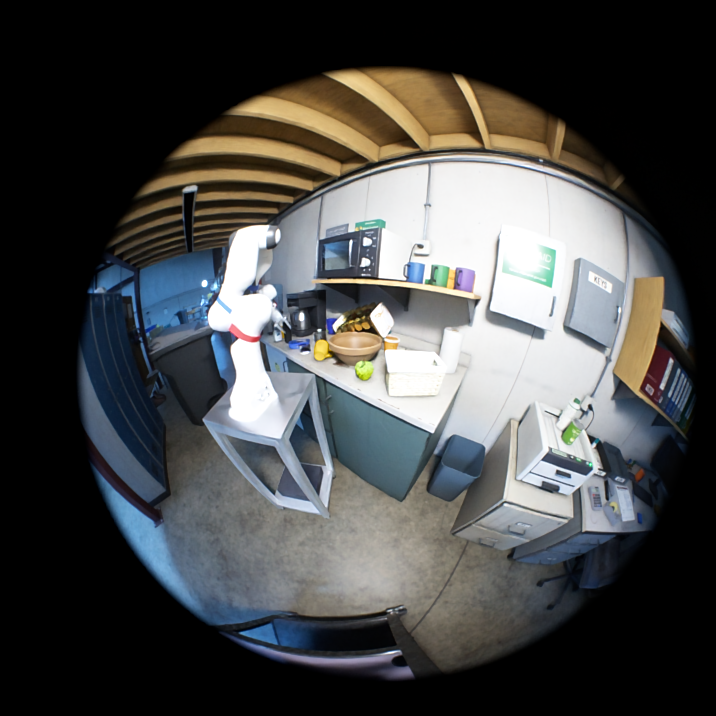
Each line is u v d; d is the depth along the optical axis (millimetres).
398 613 303
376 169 716
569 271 476
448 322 1011
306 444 1463
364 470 1075
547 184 268
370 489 1166
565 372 680
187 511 468
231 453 525
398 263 851
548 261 460
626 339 325
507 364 894
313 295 1212
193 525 409
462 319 955
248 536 601
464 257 794
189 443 1019
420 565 651
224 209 776
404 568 635
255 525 698
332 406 950
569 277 491
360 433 898
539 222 451
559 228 393
